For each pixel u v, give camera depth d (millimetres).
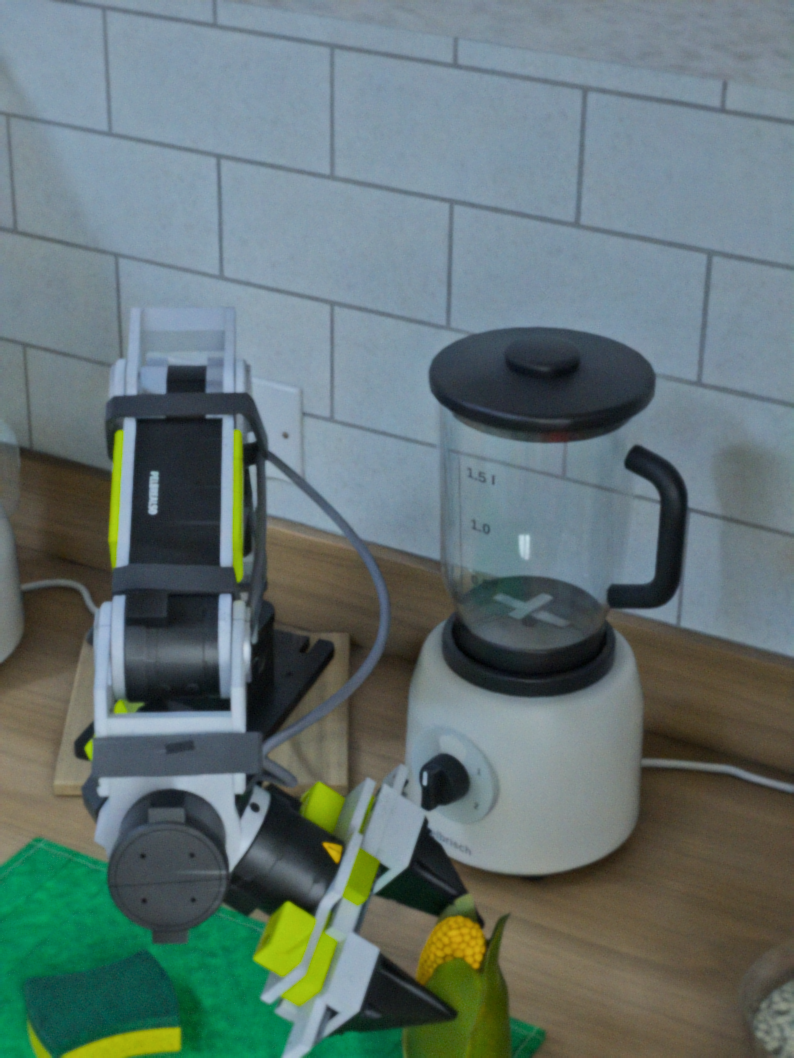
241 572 1240
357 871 1211
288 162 1644
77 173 1745
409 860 1252
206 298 1735
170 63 1658
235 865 1193
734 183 1477
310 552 1772
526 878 1519
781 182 1460
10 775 1621
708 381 1549
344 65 1585
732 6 1429
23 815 1577
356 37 1571
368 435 1714
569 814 1487
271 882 1198
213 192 1689
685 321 1538
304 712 1679
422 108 1569
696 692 1646
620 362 1426
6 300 1838
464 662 1479
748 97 1447
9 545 1730
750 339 1520
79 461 1874
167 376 1366
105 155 1724
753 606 1608
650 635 1645
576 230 1550
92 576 1885
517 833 1490
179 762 1133
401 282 1639
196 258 1723
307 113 1618
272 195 1663
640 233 1527
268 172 1656
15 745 1656
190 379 1364
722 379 1543
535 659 1462
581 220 1545
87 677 1718
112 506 1230
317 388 1719
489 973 1220
